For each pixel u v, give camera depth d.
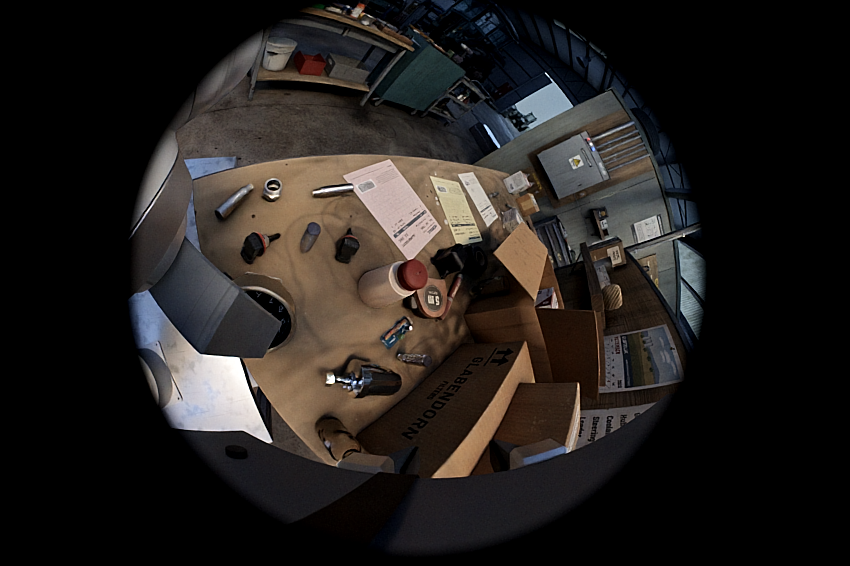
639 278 0.526
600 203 1.706
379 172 0.388
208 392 0.203
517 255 0.379
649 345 0.283
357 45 2.033
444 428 0.197
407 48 1.026
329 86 1.415
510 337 0.381
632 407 0.200
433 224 0.457
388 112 1.919
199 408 0.175
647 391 0.196
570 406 0.171
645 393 0.197
